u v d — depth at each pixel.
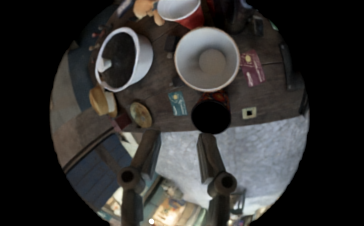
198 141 0.066
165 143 1.974
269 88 0.169
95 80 0.520
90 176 0.437
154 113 0.386
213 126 0.197
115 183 0.613
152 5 0.115
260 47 0.136
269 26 0.087
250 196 1.806
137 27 0.228
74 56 0.372
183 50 0.143
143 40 0.210
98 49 0.354
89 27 0.395
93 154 0.521
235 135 1.187
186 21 0.123
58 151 0.245
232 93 0.224
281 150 0.894
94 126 0.575
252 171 1.336
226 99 0.172
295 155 0.732
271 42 0.112
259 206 2.072
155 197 2.589
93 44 0.518
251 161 1.252
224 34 0.092
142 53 0.213
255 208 2.308
